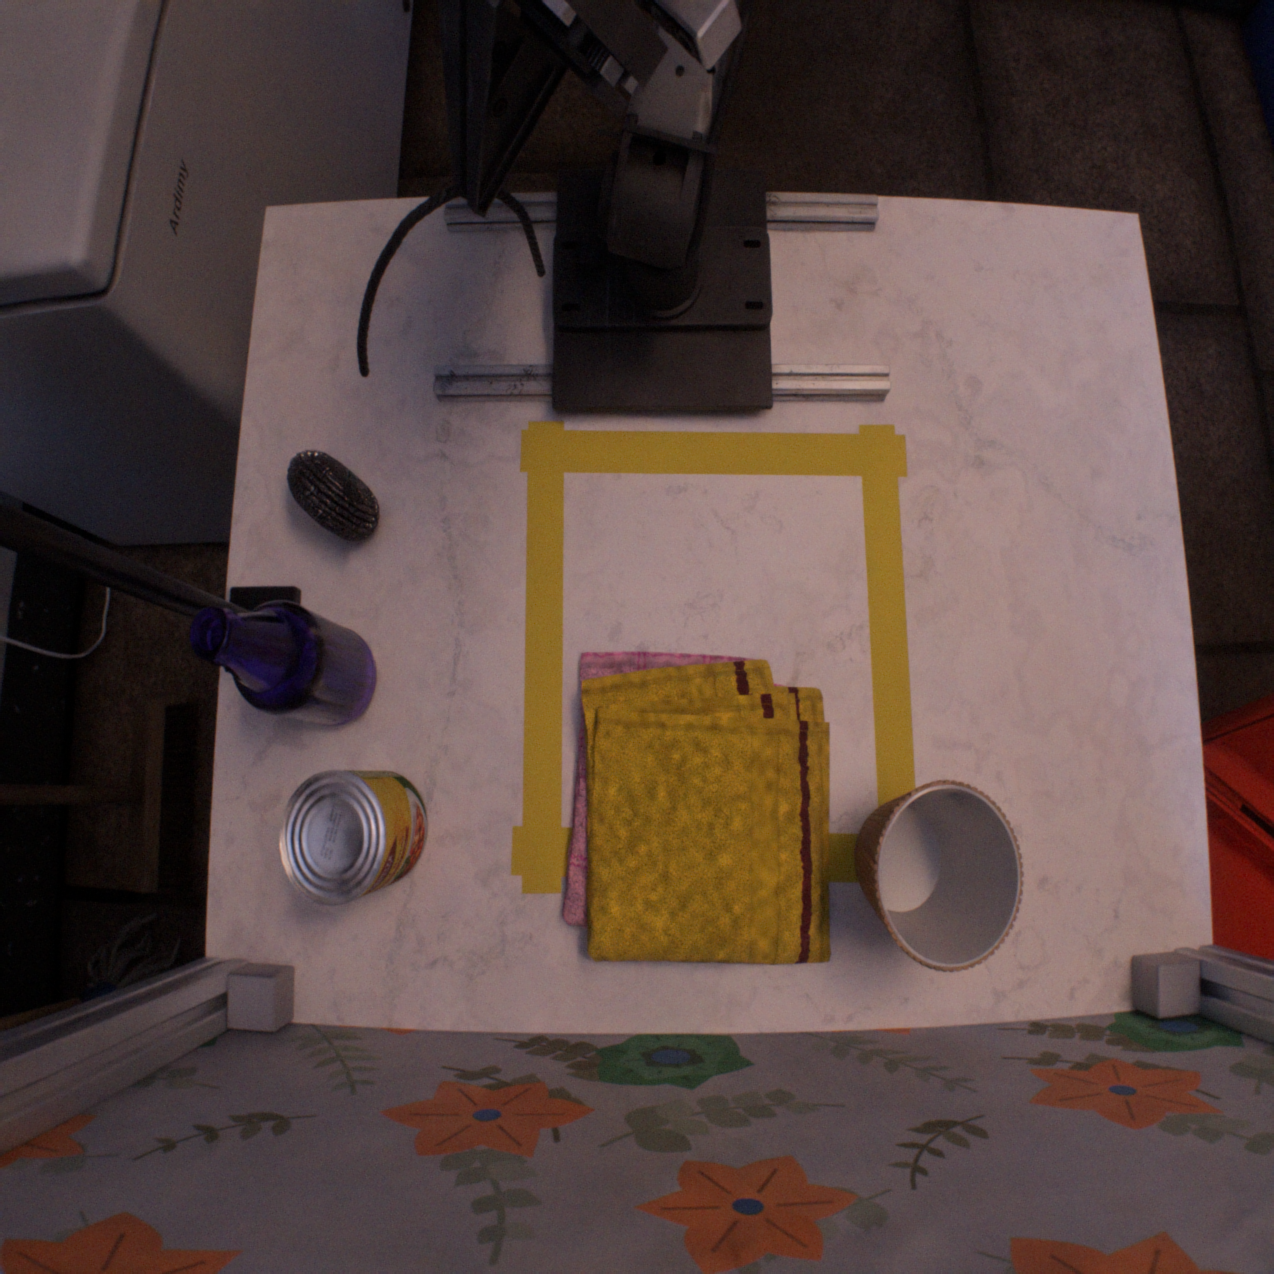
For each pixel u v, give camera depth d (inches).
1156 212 61.16
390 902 23.54
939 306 26.52
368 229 26.99
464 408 25.95
